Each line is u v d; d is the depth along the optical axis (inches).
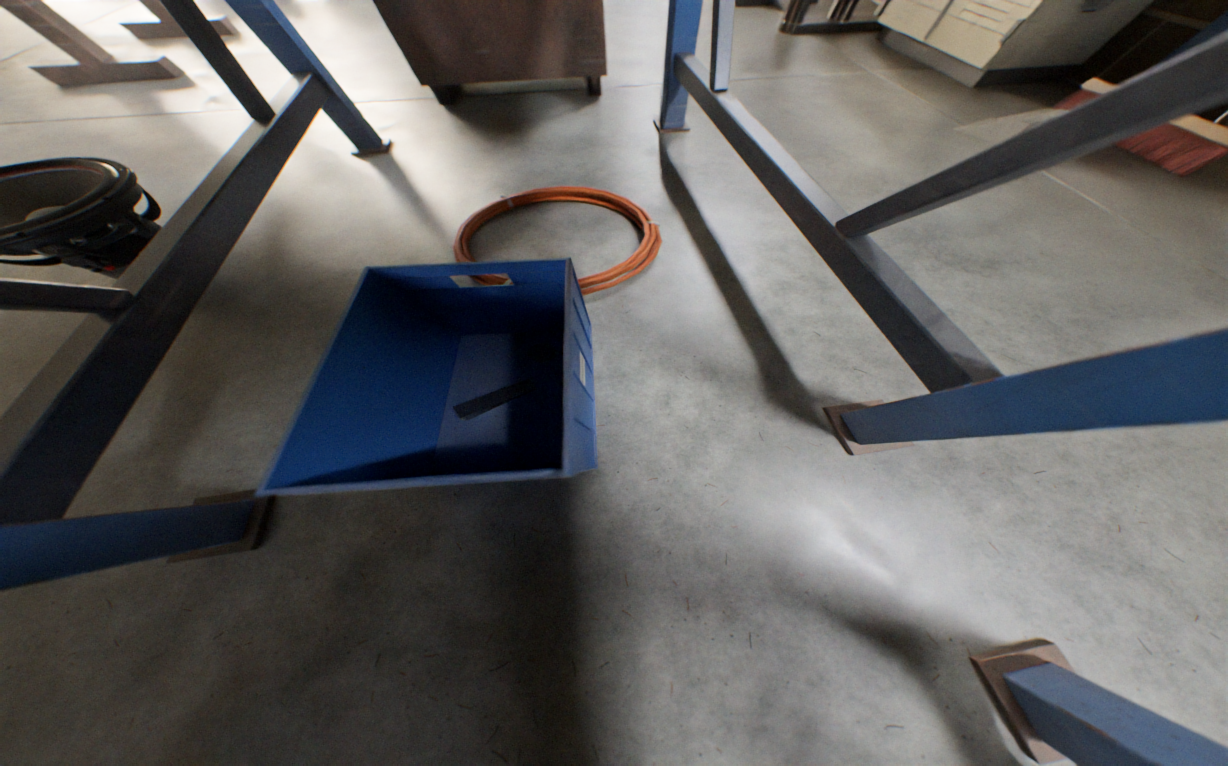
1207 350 7.03
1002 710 12.92
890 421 15.84
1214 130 30.90
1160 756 9.53
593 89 45.40
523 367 21.29
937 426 13.51
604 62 41.31
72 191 22.21
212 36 20.97
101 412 12.84
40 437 11.38
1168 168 33.54
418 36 36.42
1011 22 39.91
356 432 13.18
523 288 17.24
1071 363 9.16
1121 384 8.34
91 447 12.41
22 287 11.81
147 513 13.10
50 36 42.34
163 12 55.17
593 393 19.70
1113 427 8.67
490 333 22.70
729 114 24.65
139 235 22.77
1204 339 7.03
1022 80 46.30
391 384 15.43
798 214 19.61
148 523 13.07
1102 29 41.07
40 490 11.14
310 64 28.62
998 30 41.19
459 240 26.27
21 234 17.98
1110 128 7.97
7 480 10.60
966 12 43.89
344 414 12.71
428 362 18.54
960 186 11.30
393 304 16.13
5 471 10.61
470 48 38.08
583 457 13.68
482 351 21.96
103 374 13.12
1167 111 7.24
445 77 40.41
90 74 46.33
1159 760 9.43
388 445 14.85
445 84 41.11
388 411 15.06
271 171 22.74
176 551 13.65
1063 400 9.49
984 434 11.81
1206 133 31.27
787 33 59.44
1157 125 7.90
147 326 14.71
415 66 38.93
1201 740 9.79
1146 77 7.33
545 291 17.68
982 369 12.55
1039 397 10.02
